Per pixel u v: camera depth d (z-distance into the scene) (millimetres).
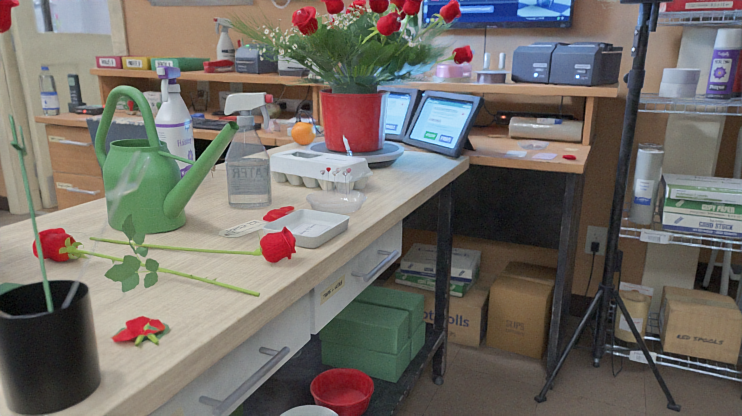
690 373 1955
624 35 2010
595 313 2302
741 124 2465
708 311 1840
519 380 1897
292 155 1424
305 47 1443
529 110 2205
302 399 1460
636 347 1921
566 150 1789
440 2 2179
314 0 2435
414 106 1904
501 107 2245
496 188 2272
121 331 655
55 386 515
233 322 690
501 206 2283
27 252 910
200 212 1123
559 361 1782
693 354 1865
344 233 1006
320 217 1049
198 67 2580
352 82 1490
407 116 1900
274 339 855
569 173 1645
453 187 1681
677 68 1839
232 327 687
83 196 2495
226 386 757
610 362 2012
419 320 1671
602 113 2102
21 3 3438
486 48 2211
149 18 2843
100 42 4043
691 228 1756
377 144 1544
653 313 2174
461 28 2174
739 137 2278
